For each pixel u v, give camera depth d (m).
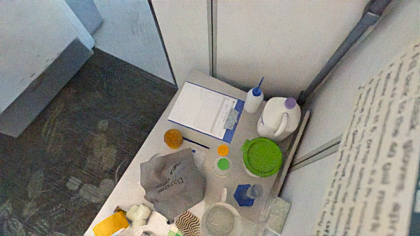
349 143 0.533
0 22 1.485
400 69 0.466
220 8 1.016
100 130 1.993
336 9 0.774
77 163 1.888
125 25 2.413
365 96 0.568
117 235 0.943
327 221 0.466
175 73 1.844
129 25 2.414
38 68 1.835
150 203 0.989
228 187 1.019
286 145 1.093
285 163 0.984
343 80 0.826
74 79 2.170
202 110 1.146
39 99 1.965
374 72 0.593
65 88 2.134
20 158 1.896
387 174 0.356
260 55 1.163
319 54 0.976
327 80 1.077
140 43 2.332
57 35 1.852
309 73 1.106
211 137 1.101
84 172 1.863
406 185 0.310
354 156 0.482
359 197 0.398
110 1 2.529
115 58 2.262
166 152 1.071
